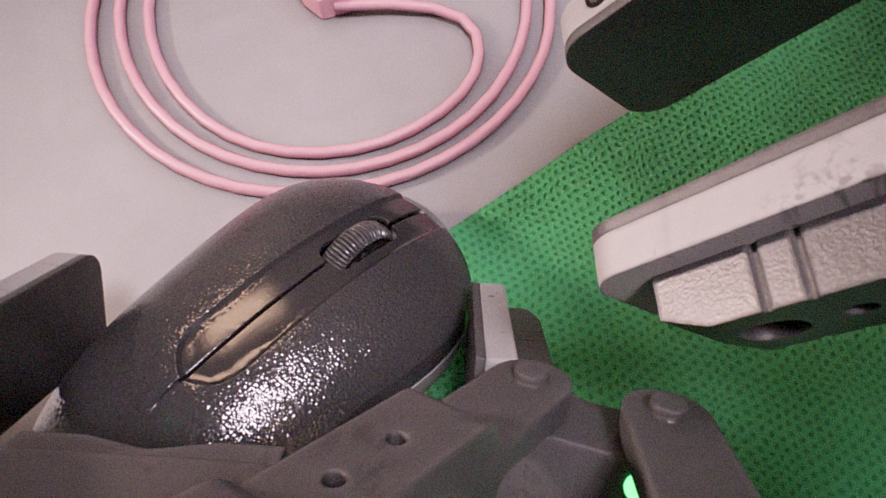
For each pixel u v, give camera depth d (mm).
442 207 171
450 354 138
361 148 175
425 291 135
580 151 175
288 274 129
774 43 86
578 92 185
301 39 194
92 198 174
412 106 184
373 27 195
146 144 176
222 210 172
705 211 63
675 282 68
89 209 172
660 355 153
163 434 112
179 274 131
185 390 115
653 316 157
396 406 75
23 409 115
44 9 200
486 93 182
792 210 58
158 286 131
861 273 55
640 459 78
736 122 179
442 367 138
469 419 74
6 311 109
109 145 180
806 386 148
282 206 142
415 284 135
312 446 67
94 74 186
